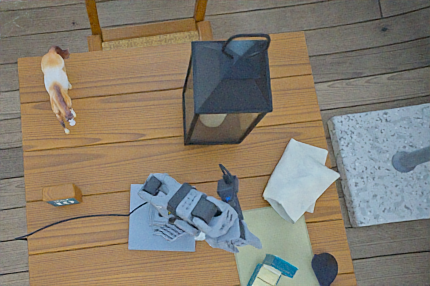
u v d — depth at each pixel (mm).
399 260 1550
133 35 1224
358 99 1684
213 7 1759
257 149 846
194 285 786
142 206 802
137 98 865
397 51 1730
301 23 1751
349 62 1717
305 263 797
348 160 1560
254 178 833
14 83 1667
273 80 879
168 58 885
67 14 1737
